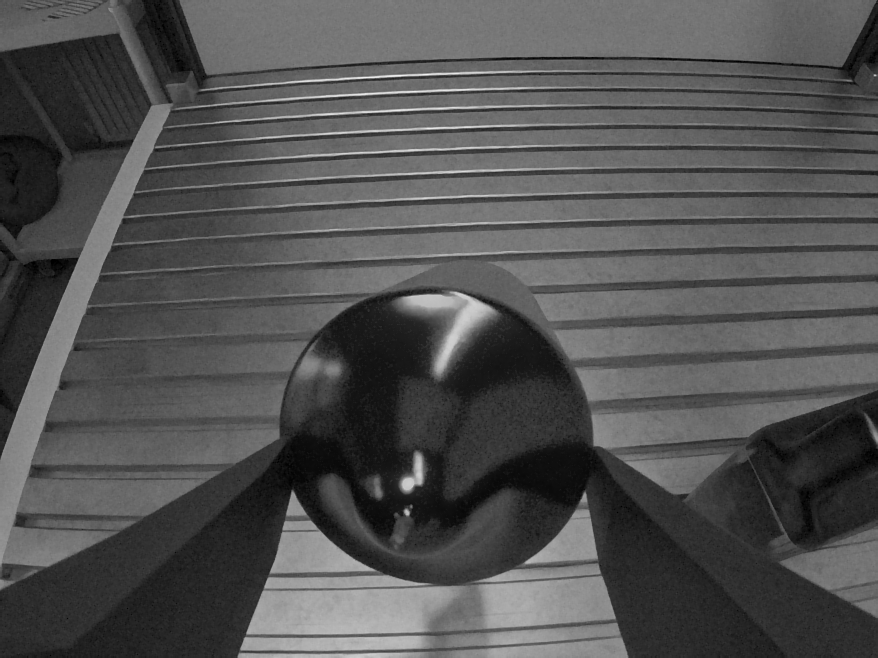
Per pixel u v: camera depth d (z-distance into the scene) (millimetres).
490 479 80
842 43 616
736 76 629
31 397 394
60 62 1314
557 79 614
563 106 585
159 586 58
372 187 512
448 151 546
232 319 429
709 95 597
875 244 466
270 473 87
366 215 491
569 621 302
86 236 1369
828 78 628
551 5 587
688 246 465
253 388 393
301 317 429
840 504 191
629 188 506
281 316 429
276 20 587
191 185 522
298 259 463
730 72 627
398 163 531
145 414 382
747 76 629
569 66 630
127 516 340
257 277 453
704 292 435
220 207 503
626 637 80
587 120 568
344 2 576
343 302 437
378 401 85
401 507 72
